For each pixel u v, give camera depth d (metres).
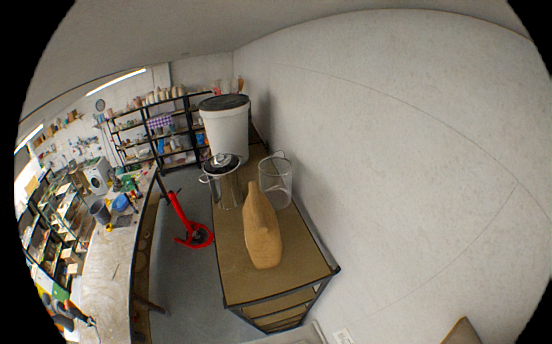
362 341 0.506
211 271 2.193
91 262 1.034
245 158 1.127
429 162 0.250
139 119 3.112
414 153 0.278
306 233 0.753
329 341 0.892
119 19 0.125
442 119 0.207
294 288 0.561
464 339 0.113
